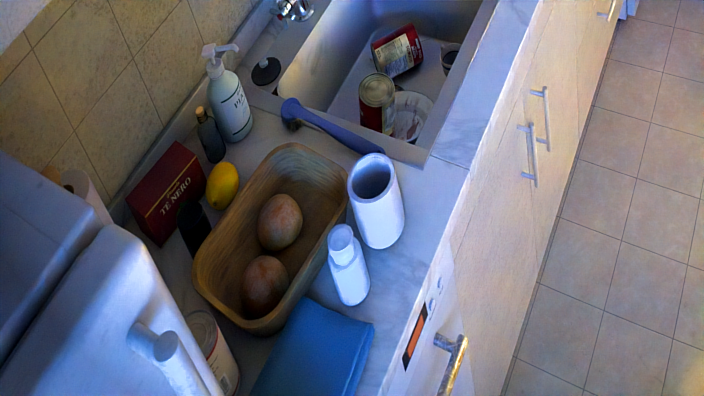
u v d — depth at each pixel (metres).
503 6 1.515
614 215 2.204
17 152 1.117
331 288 1.159
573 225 2.209
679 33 2.635
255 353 1.111
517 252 1.741
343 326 1.098
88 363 0.533
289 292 1.092
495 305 1.632
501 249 1.619
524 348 1.992
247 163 1.370
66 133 1.199
